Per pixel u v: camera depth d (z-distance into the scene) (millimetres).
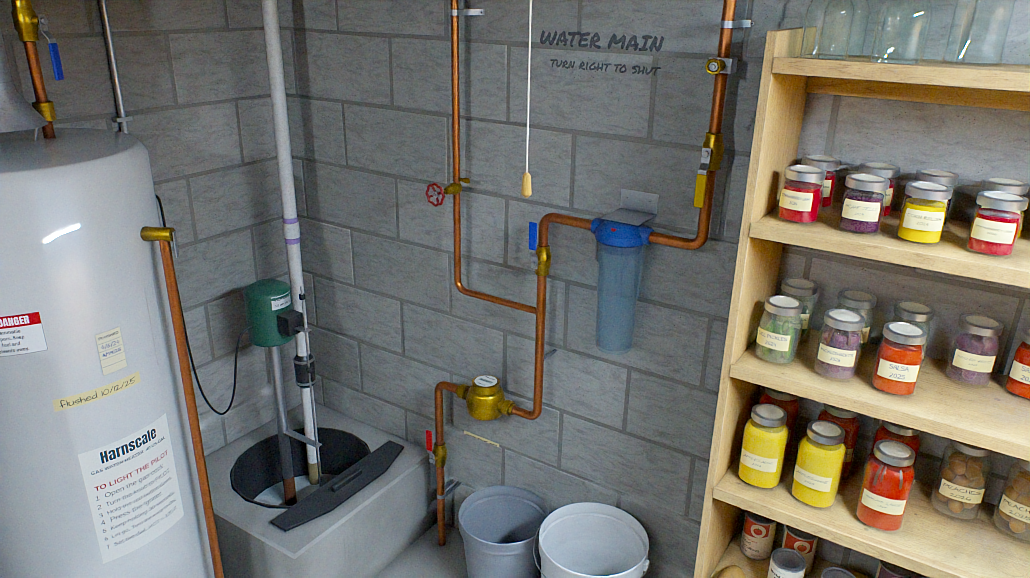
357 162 2346
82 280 1441
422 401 2519
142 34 2021
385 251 2399
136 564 1685
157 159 2134
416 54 2094
